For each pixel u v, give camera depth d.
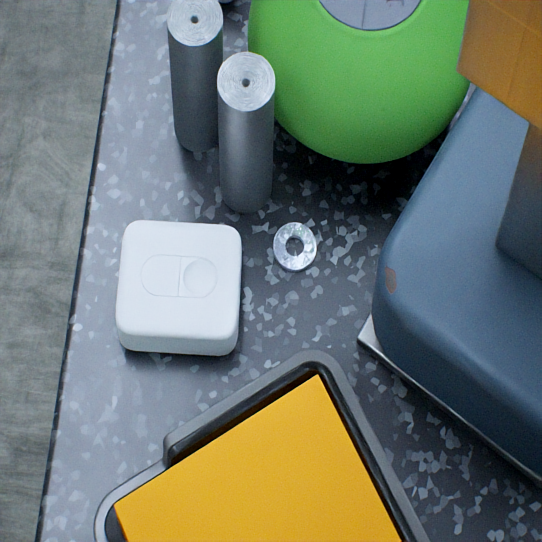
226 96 0.394
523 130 0.408
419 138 0.416
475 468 0.396
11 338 1.356
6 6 1.552
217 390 0.406
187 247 0.415
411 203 0.397
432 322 0.378
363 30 0.403
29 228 1.416
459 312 0.379
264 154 0.413
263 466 0.380
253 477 0.378
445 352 0.377
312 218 0.435
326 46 0.404
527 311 0.379
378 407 0.405
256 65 0.399
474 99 0.415
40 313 1.370
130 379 0.408
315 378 0.392
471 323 0.377
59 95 1.495
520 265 0.386
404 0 0.407
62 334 1.359
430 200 0.396
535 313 0.379
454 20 0.414
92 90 1.499
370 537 0.371
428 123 0.414
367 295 0.422
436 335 0.377
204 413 0.386
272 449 0.382
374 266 0.427
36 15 1.546
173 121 0.452
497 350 0.374
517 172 0.359
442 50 0.409
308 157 0.446
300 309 0.420
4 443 1.304
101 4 1.555
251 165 0.414
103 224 0.433
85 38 1.532
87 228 0.432
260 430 0.385
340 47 0.403
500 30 0.315
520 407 0.369
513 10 0.308
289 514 0.373
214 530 0.371
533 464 0.383
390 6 0.406
